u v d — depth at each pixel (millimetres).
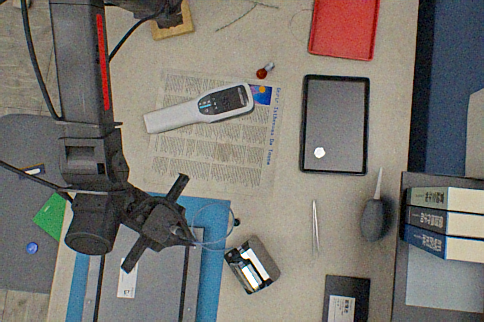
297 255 917
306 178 939
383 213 889
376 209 885
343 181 938
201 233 902
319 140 948
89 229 581
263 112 957
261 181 937
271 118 955
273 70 971
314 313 901
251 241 862
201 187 935
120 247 898
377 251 918
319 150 939
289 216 928
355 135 949
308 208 930
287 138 950
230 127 953
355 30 981
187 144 947
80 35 541
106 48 582
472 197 485
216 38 980
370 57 967
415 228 595
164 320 879
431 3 1120
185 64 972
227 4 991
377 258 916
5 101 1713
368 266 914
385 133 952
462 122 825
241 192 934
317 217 927
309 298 905
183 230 606
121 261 894
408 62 973
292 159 944
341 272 912
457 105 860
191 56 975
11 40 1747
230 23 982
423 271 640
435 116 990
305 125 951
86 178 585
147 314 880
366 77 950
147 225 633
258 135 950
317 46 976
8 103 1712
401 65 972
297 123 955
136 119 955
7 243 1194
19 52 1740
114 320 879
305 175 939
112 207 619
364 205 931
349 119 954
